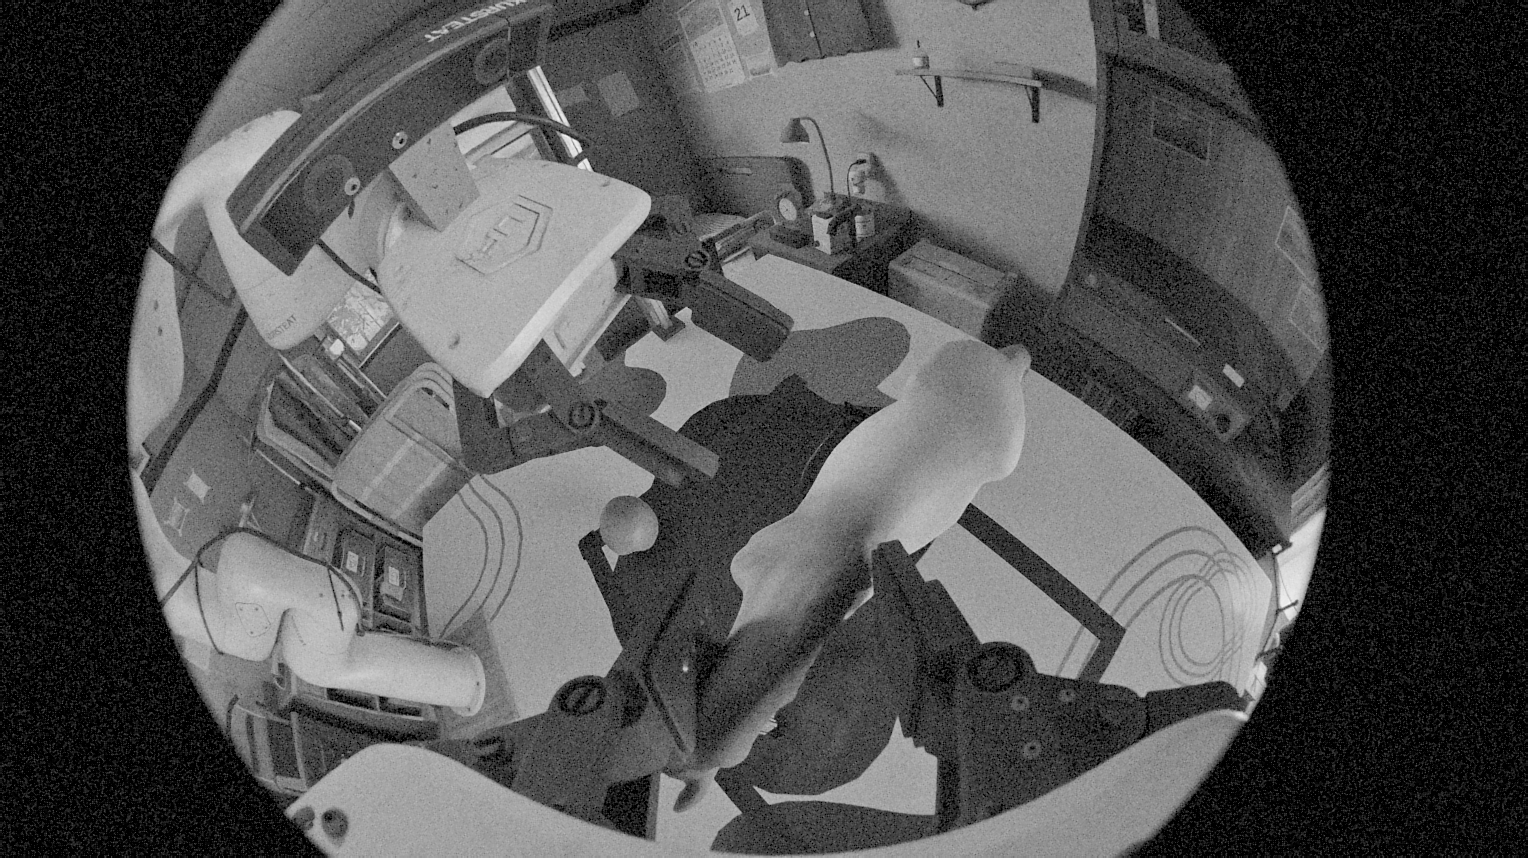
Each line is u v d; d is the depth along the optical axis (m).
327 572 0.183
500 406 0.120
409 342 1.412
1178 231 0.240
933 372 0.098
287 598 0.107
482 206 0.099
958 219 0.839
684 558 0.413
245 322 0.556
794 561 0.086
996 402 0.088
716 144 1.559
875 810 0.164
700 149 1.704
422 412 0.711
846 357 0.538
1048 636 0.212
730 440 0.507
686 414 0.567
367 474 0.584
